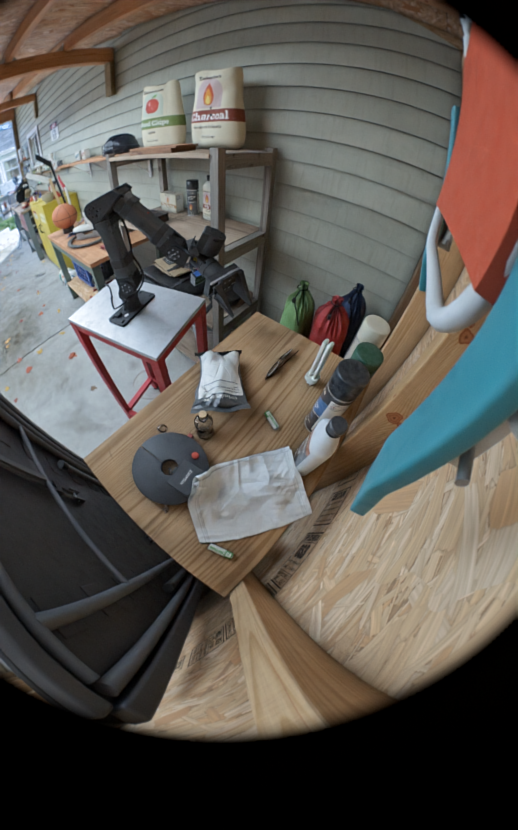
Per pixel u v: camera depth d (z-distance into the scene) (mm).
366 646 60
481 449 62
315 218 939
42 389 1548
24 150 2790
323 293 1138
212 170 675
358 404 581
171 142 912
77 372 1673
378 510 280
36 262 3020
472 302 71
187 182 1098
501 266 50
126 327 775
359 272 941
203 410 498
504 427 50
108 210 544
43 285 2538
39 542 190
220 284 619
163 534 378
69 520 300
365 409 896
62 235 1724
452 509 131
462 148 114
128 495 430
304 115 660
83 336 872
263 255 1166
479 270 63
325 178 793
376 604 110
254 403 594
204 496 427
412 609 68
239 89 601
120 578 241
